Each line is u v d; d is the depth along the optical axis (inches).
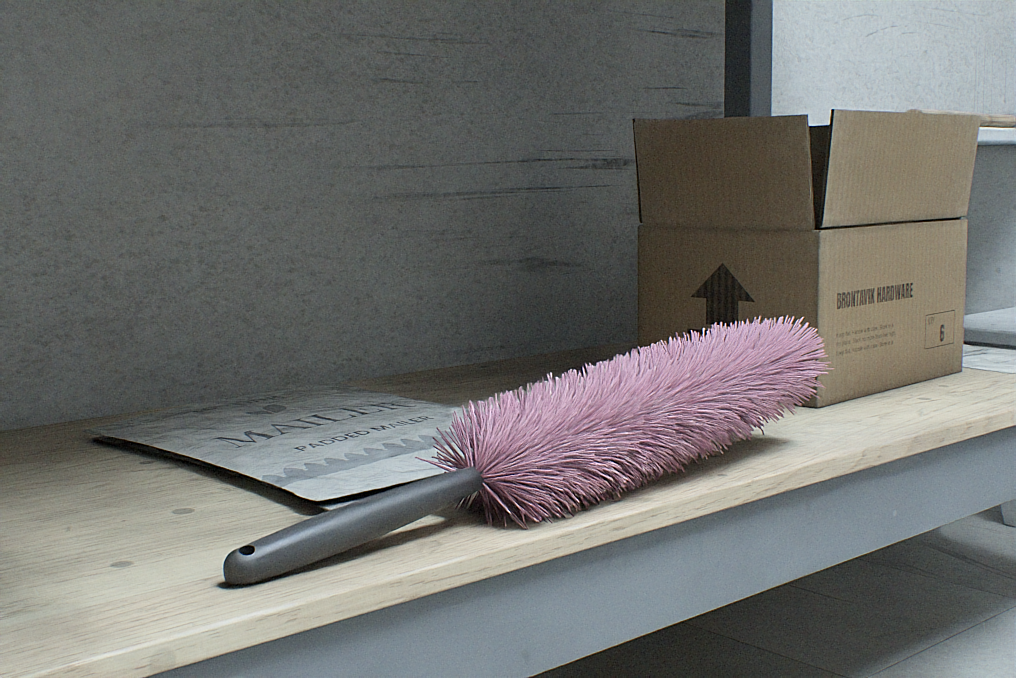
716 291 45.29
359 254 52.24
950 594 53.21
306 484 31.65
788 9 69.58
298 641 24.79
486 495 29.42
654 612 31.79
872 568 56.77
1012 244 75.15
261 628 23.83
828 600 52.67
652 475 32.06
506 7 56.27
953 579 55.12
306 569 26.32
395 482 31.99
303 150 50.04
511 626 28.56
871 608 51.65
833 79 72.90
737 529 33.74
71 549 27.94
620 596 30.90
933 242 47.55
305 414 39.05
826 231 42.34
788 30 69.74
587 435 30.12
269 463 33.56
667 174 46.00
